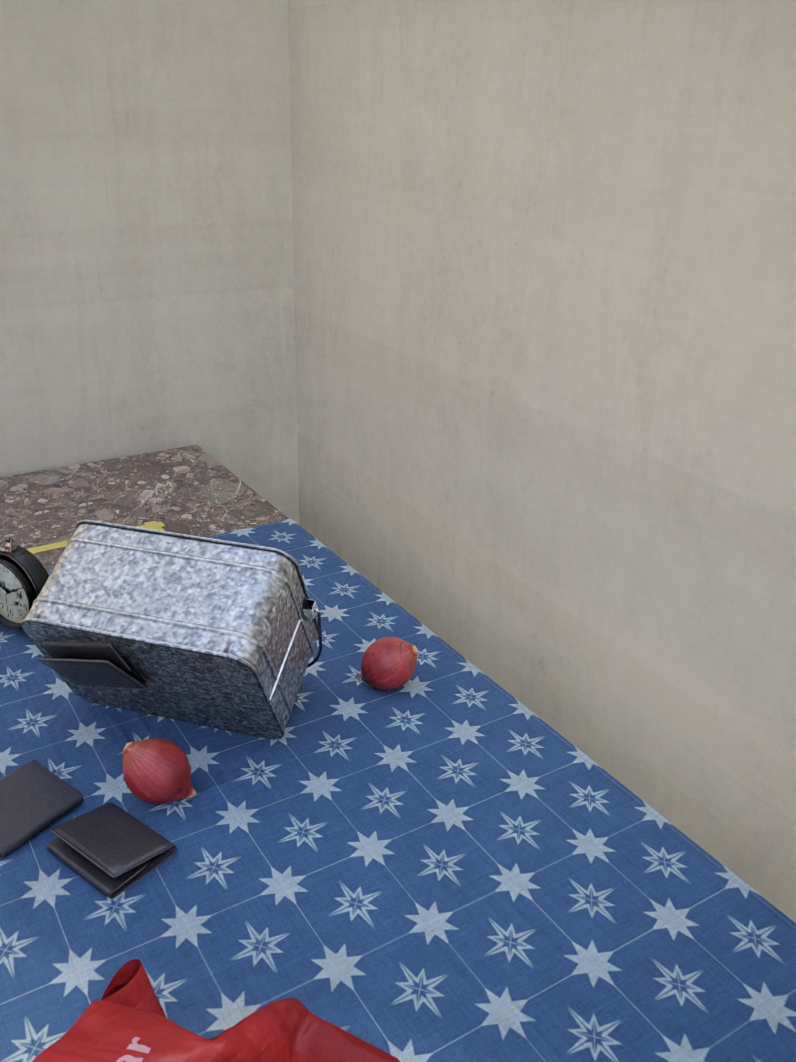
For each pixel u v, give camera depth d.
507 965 0.891
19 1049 0.803
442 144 1.606
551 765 1.159
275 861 1.005
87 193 1.899
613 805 1.095
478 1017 0.840
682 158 1.186
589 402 1.420
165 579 1.112
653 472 1.335
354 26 1.767
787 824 1.253
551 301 1.448
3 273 1.873
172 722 1.222
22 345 1.941
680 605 1.341
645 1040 0.823
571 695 1.601
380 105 1.745
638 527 1.383
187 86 1.922
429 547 1.908
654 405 1.309
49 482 1.958
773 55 1.053
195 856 1.009
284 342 2.241
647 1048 0.816
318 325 2.136
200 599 1.088
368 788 1.114
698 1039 0.825
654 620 1.393
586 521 1.479
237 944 0.906
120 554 1.143
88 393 2.047
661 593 1.369
